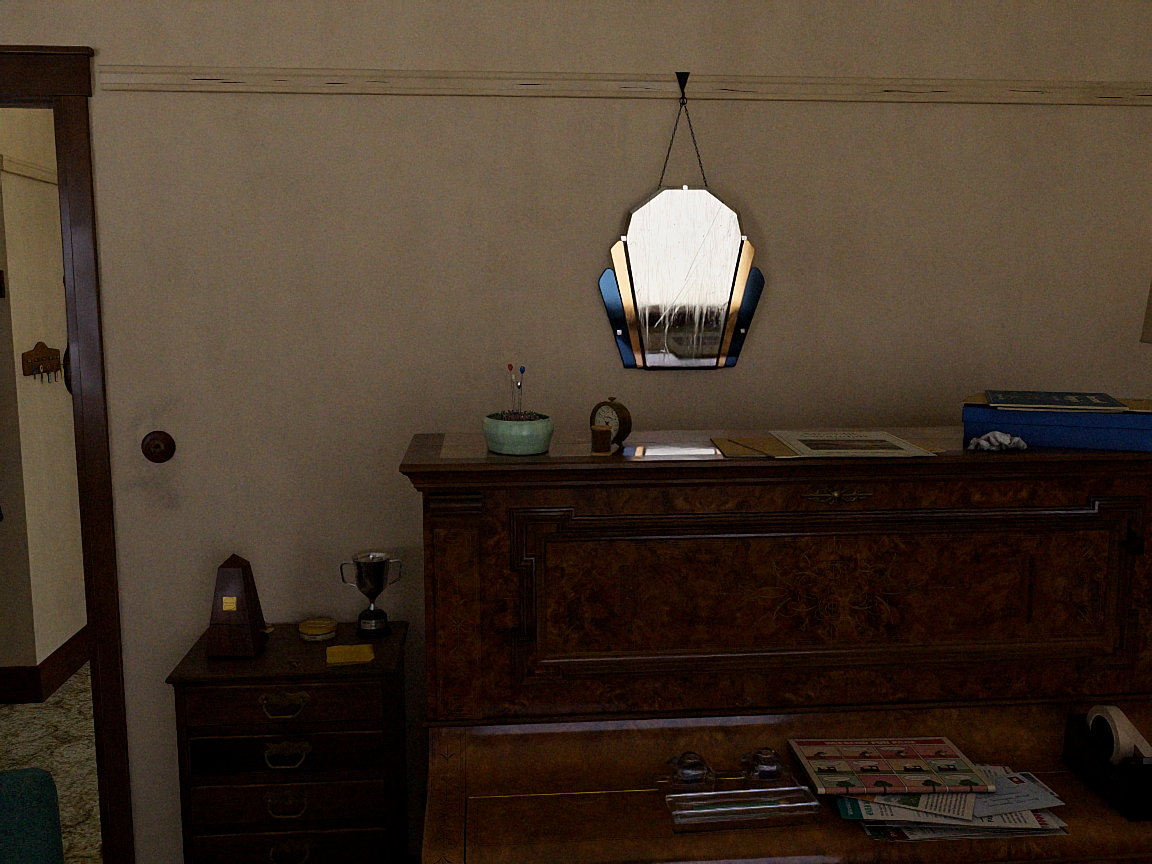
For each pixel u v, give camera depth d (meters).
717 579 1.858
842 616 1.888
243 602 2.345
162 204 2.469
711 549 1.849
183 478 2.559
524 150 2.526
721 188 2.580
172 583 2.591
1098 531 1.910
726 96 2.532
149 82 2.414
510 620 1.834
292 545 2.604
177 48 2.426
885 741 1.861
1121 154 2.658
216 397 2.540
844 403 2.681
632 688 1.871
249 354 2.533
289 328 2.533
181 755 2.274
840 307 2.647
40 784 1.768
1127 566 1.904
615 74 2.500
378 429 2.585
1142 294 2.713
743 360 2.643
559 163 2.538
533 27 2.490
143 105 2.436
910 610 1.898
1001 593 1.909
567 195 2.549
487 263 2.554
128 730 2.630
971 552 1.893
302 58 2.453
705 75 2.520
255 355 2.535
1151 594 1.936
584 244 2.569
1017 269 2.674
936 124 2.606
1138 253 2.697
